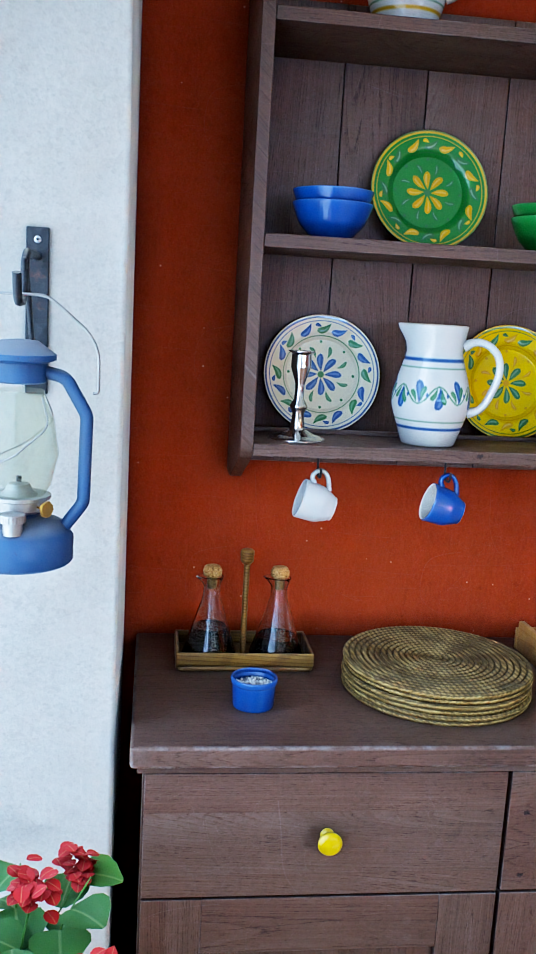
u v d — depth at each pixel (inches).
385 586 67.80
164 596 65.98
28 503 40.67
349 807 51.82
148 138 60.16
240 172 61.22
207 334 62.93
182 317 62.53
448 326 56.69
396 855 52.73
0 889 42.51
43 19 42.10
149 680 57.79
